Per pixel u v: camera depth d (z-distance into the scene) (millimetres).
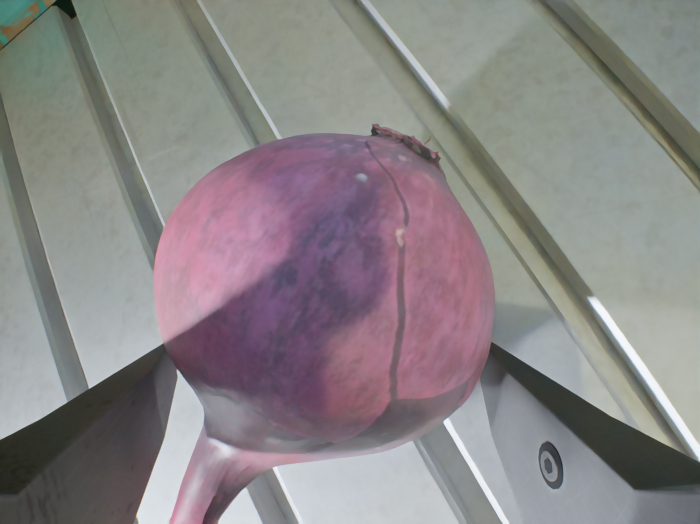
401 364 90
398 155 106
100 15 220
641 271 136
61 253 195
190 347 95
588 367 134
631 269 136
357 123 170
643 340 132
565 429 88
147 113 198
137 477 102
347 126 171
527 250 157
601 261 139
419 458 141
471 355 99
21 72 228
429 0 173
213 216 93
